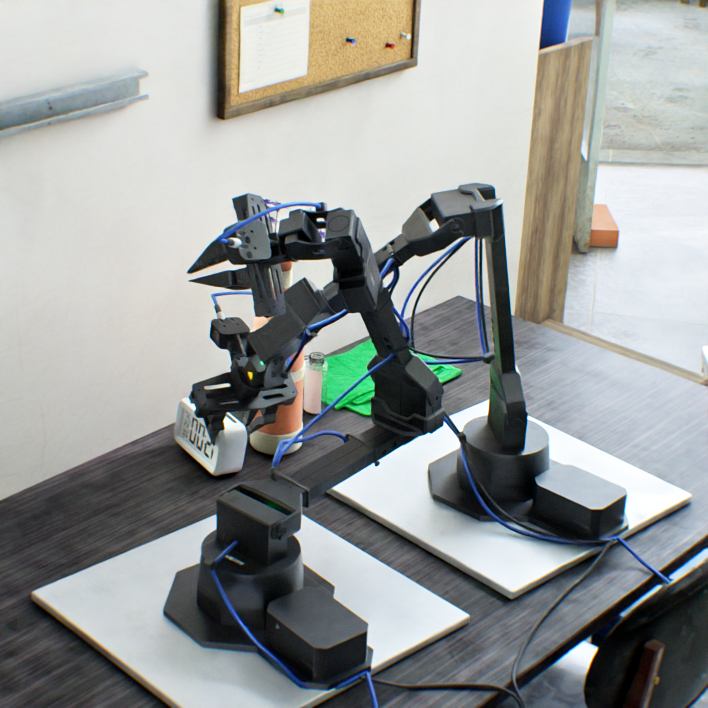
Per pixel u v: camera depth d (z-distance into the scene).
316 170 2.691
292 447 2.448
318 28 2.569
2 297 2.259
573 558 2.204
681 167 6.018
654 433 2.566
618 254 5.205
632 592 2.161
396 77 2.776
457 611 2.078
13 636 2.008
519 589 2.133
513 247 3.225
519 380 2.269
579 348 2.838
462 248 3.089
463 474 2.330
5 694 1.905
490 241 2.173
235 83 2.465
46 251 2.295
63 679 1.936
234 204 2.025
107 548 2.197
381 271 2.181
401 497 2.329
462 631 2.062
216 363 2.649
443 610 2.079
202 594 2.034
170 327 2.539
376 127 2.776
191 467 2.405
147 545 2.185
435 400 2.170
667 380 2.740
